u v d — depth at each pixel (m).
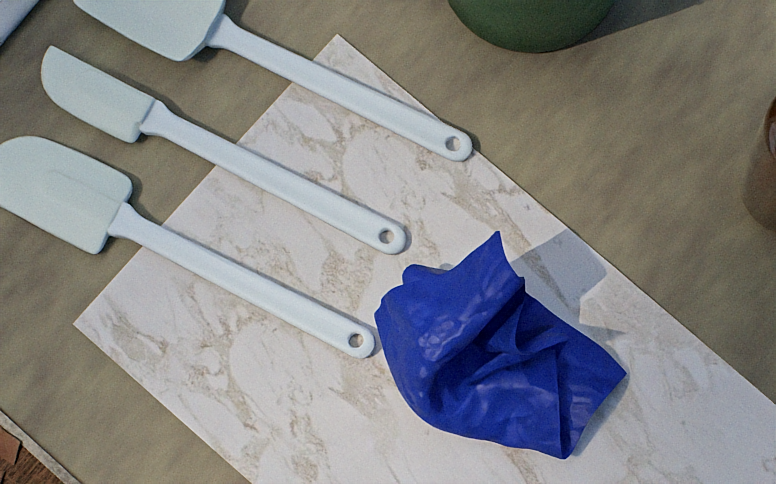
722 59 1.148
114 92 1.132
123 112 1.130
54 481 2.158
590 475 1.113
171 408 1.118
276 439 1.116
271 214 1.133
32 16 1.152
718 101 1.144
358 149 1.138
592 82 1.146
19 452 2.163
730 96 1.144
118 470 1.116
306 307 1.118
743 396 1.118
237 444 1.115
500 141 1.141
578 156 1.140
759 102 1.144
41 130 1.143
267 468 1.114
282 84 1.146
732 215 1.135
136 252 1.133
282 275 1.128
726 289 1.129
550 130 1.142
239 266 1.122
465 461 1.114
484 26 1.118
